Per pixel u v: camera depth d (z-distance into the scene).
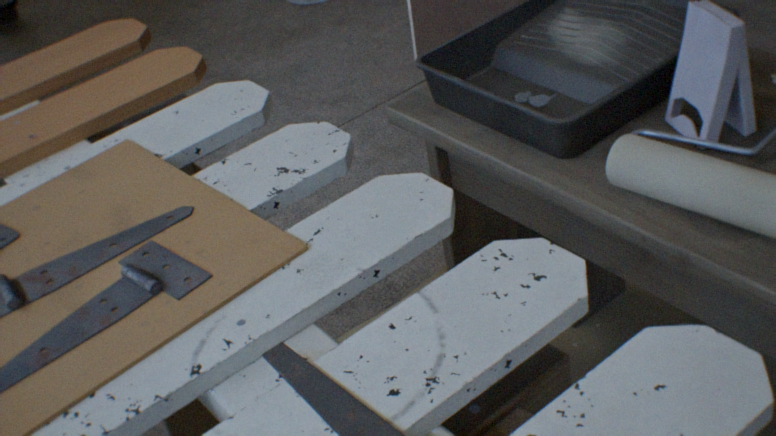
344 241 0.715
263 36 2.926
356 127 2.382
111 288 0.707
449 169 1.318
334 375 0.602
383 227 0.721
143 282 0.694
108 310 0.686
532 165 1.132
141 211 0.789
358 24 2.879
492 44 1.334
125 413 0.606
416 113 1.279
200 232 0.750
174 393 0.616
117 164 0.860
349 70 2.642
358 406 0.573
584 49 1.270
